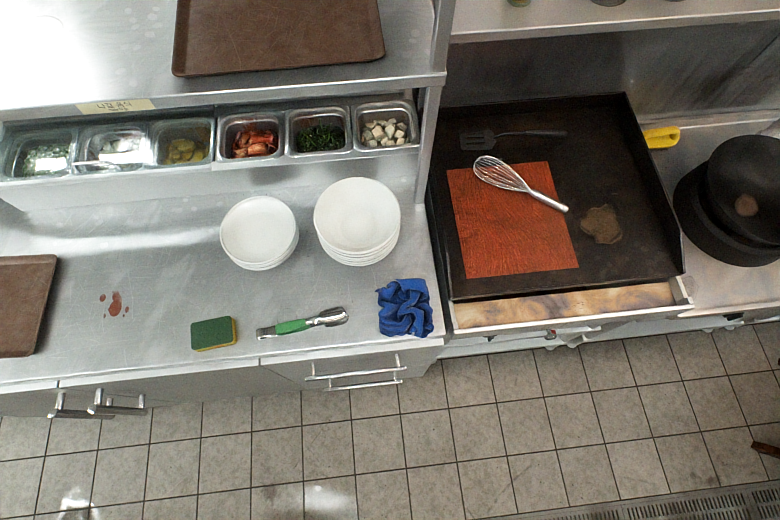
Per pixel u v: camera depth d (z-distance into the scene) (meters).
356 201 1.016
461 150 1.199
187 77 0.705
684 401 1.758
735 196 1.245
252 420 1.716
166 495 1.612
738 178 1.261
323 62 0.696
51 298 1.024
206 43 0.730
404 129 1.153
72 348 0.979
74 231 1.092
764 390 1.778
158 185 1.073
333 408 1.736
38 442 1.678
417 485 1.633
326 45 0.730
